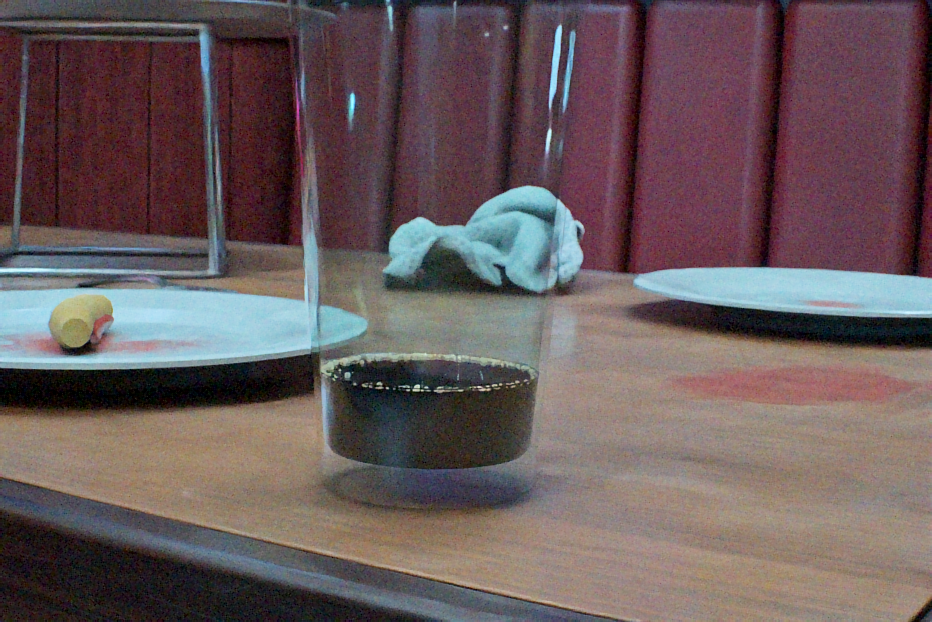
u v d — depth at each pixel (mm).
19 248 1109
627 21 1584
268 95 1802
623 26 1586
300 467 432
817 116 1466
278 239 1846
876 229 1434
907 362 677
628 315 829
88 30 1065
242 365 590
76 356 574
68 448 446
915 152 1422
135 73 1604
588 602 313
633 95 1592
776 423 520
